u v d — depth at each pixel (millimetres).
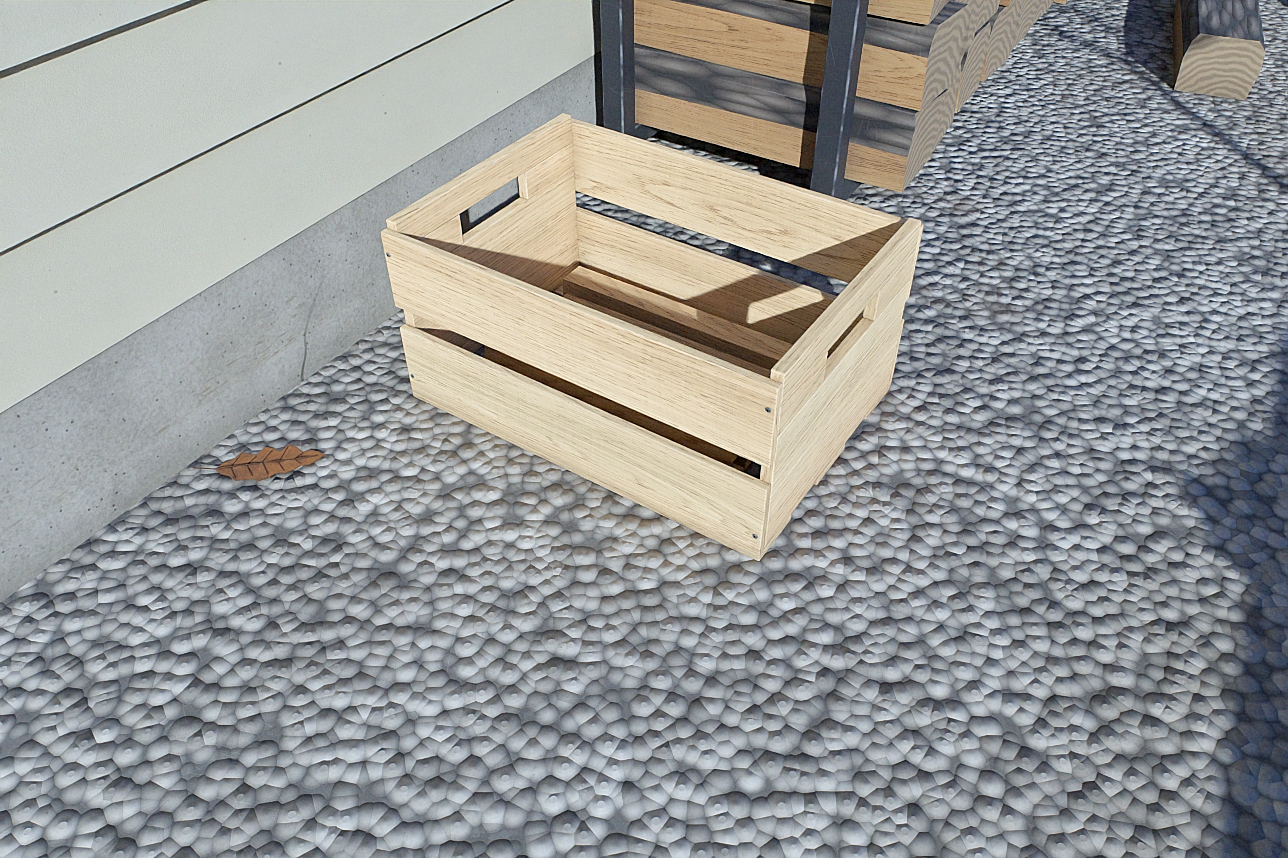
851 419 956
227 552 878
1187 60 1559
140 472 913
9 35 685
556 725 752
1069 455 970
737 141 1216
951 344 1100
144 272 842
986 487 938
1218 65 1547
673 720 756
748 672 787
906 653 801
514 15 1143
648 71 1225
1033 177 1380
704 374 776
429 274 900
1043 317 1138
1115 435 992
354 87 977
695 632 816
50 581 853
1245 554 878
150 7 762
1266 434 993
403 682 780
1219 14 1583
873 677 784
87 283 803
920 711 762
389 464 959
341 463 960
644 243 1110
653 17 1198
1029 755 735
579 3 1236
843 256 975
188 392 928
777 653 801
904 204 1325
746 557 874
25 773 723
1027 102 1557
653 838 688
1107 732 749
